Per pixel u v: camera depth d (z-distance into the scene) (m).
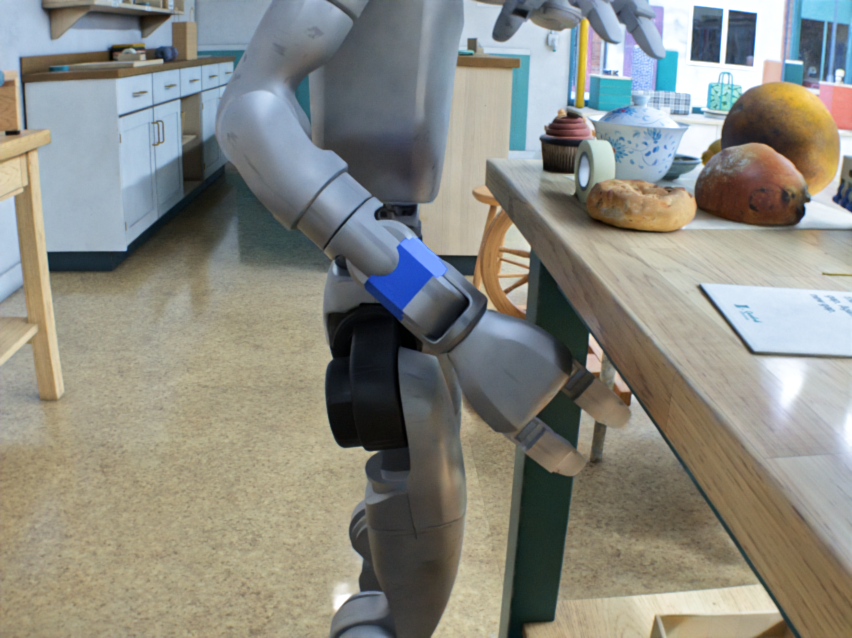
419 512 0.754
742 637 0.978
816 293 0.446
